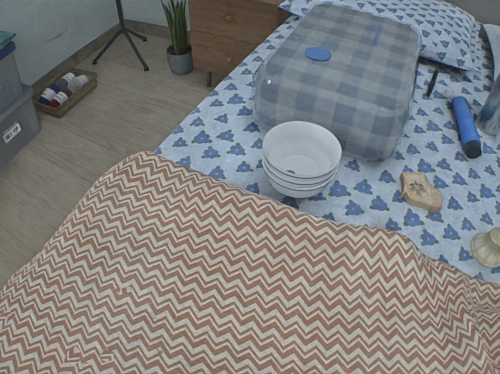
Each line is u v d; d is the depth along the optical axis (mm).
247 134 852
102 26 2139
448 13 1109
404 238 613
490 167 804
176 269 623
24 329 530
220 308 579
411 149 833
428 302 569
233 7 1438
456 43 999
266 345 541
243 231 655
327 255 626
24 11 1574
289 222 628
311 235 626
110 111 1784
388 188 757
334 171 672
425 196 732
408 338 542
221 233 664
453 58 995
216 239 660
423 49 1030
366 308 579
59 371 496
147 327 555
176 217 688
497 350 482
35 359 501
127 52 2151
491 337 490
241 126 869
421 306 564
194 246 653
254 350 537
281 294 594
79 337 535
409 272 583
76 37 1985
